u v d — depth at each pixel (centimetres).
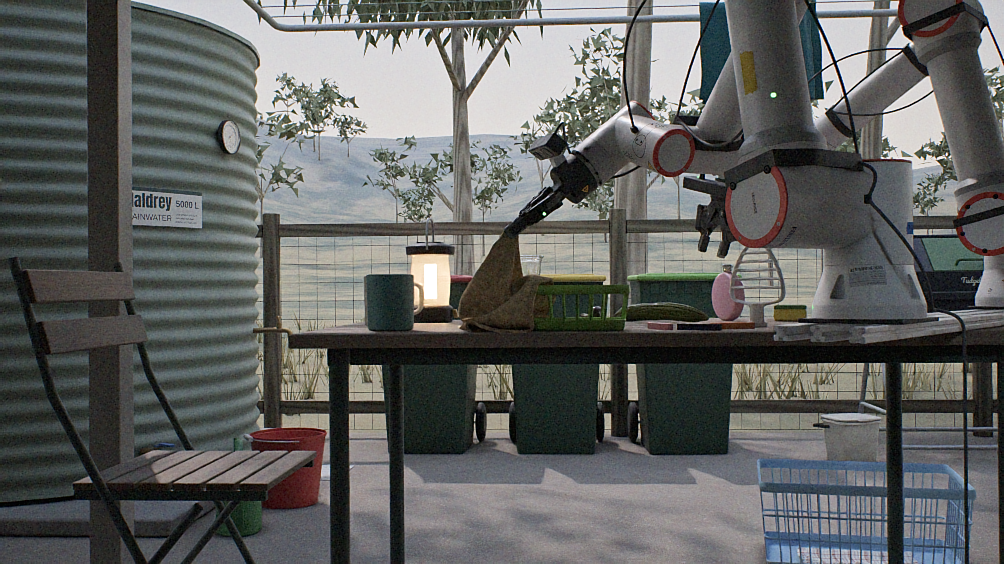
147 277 364.4
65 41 346.3
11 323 337.6
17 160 340.3
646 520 335.4
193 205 381.3
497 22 337.6
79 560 292.2
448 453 470.7
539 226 525.7
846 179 127.2
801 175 123.9
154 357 366.4
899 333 127.9
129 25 232.5
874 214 128.6
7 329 338.0
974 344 149.2
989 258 191.7
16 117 340.2
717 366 461.4
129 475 179.5
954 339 149.4
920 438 505.7
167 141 372.0
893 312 128.1
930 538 308.5
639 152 160.2
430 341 154.4
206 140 389.3
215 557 294.1
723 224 218.0
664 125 159.1
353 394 754.5
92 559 225.7
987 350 152.9
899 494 205.9
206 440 388.4
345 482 159.2
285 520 340.1
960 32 181.8
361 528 327.8
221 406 396.8
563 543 306.5
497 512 349.2
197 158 384.6
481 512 349.4
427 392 470.2
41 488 342.4
